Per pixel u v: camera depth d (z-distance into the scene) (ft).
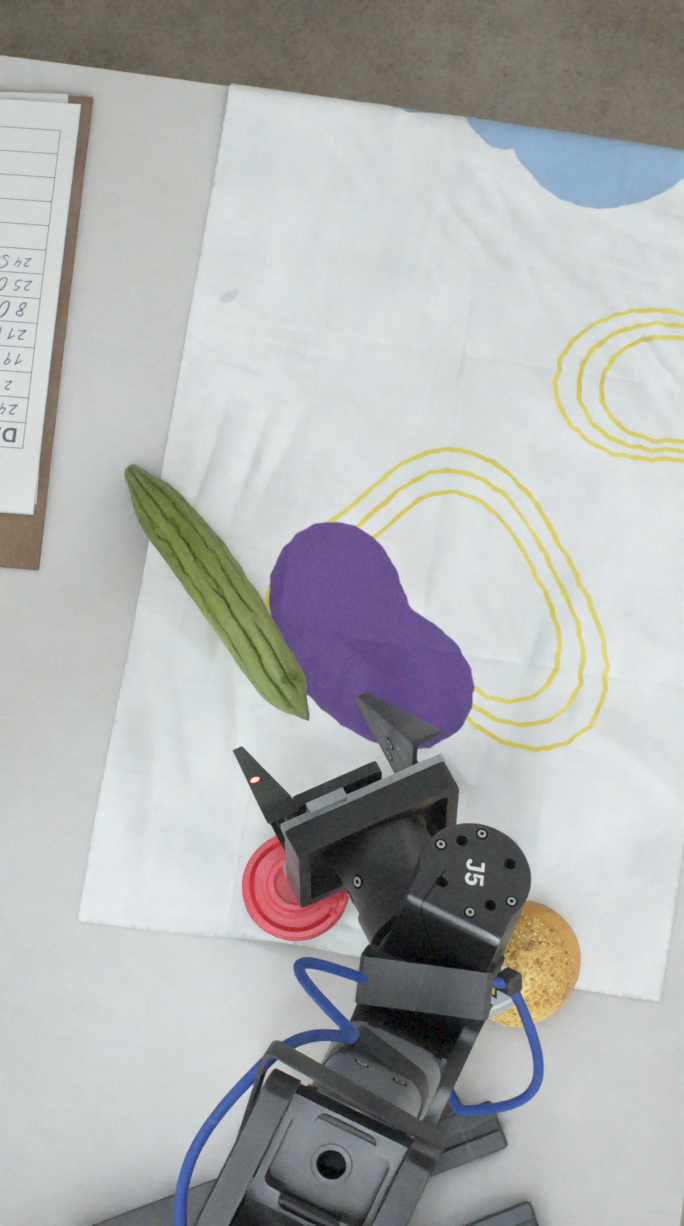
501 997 5.226
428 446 5.776
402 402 5.798
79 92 5.958
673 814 5.605
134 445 5.783
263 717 5.652
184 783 5.623
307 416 5.791
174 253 5.876
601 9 9.072
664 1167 5.452
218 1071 5.498
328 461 5.770
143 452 5.779
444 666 5.674
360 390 5.804
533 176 5.905
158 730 5.648
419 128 5.923
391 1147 4.098
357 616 5.698
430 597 5.705
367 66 9.030
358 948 5.543
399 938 4.818
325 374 5.811
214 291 5.854
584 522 5.738
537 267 5.862
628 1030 5.512
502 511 5.745
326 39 9.052
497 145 5.915
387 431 5.784
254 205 5.896
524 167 5.908
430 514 5.744
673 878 5.576
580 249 5.871
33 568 5.717
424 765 5.107
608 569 5.717
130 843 5.597
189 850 5.593
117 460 5.776
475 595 5.706
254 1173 4.144
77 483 5.766
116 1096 5.488
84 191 5.908
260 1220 4.070
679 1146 5.461
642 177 5.900
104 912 5.566
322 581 5.714
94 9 9.080
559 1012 5.521
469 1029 4.847
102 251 5.878
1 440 5.768
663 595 5.704
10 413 5.781
